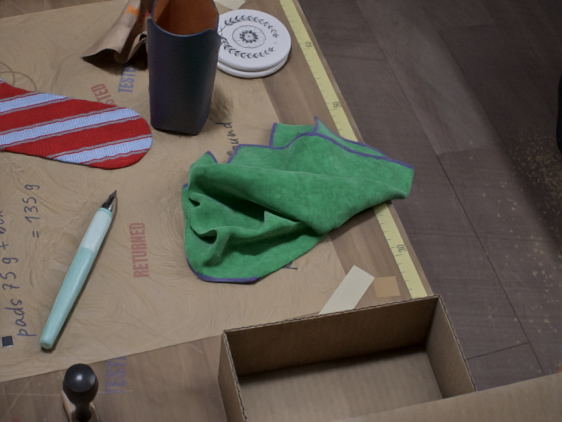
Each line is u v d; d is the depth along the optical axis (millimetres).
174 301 915
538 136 2422
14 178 989
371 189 995
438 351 874
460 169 2315
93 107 1061
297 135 1015
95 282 919
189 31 1050
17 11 1160
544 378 627
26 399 831
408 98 2454
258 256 956
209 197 985
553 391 626
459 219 2213
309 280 948
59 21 1154
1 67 1093
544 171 2344
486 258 2148
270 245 964
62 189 987
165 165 1023
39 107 1053
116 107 1064
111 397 843
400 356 899
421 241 2159
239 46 1131
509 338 2014
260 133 1067
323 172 996
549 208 2267
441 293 2073
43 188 985
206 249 941
